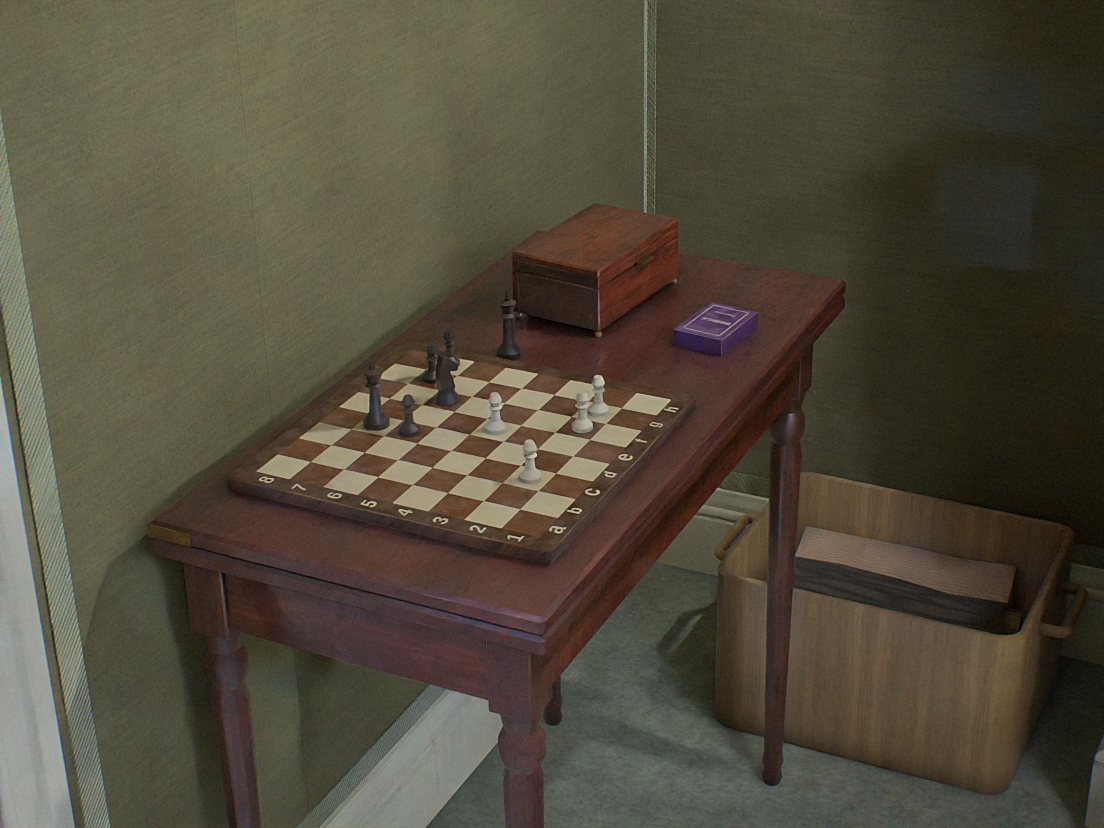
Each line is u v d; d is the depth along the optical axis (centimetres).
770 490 248.0
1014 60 262.7
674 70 286.0
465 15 233.8
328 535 184.1
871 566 291.2
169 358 191.5
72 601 184.1
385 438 198.8
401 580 176.6
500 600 173.2
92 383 181.0
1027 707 267.5
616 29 275.2
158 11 179.6
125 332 184.2
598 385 201.1
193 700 207.1
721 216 292.8
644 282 229.9
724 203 291.6
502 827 261.7
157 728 201.7
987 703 259.2
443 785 264.7
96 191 176.3
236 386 203.4
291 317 210.8
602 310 222.4
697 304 231.8
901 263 282.8
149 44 179.3
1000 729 260.4
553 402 205.6
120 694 194.5
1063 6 256.7
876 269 285.0
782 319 227.4
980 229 275.2
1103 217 266.4
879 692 266.3
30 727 179.4
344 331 221.7
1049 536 281.5
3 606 173.2
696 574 319.4
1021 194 270.3
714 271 240.9
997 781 264.4
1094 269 270.1
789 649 270.0
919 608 274.7
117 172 178.6
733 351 219.6
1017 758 268.0
